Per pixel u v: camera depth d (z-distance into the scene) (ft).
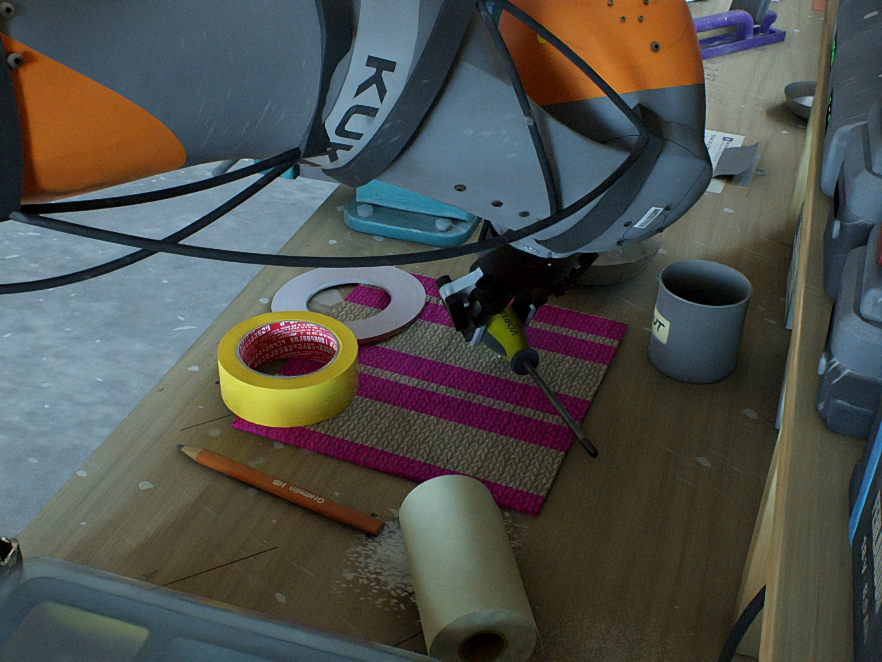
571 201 1.975
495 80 1.813
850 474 1.295
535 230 1.677
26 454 6.966
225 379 2.777
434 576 2.143
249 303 3.271
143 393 7.528
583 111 2.027
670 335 2.970
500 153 1.873
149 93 1.482
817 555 1.183
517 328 2.987
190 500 2.558
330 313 3.240
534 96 2.063
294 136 1.723
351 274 3.374
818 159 2.034
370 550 2.444
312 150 1.750
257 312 3.231
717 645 2.253
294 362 3.002
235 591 2.331
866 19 2.220
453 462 2.677
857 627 1.062
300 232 3.642
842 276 1.446
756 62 5.718
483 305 2.877
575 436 2.800
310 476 2.641
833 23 2.703
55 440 7.088
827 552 1.187
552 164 1.911
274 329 2.955
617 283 3.436
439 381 2.951
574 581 2.386
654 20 2.038
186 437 2.747
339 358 2.818
